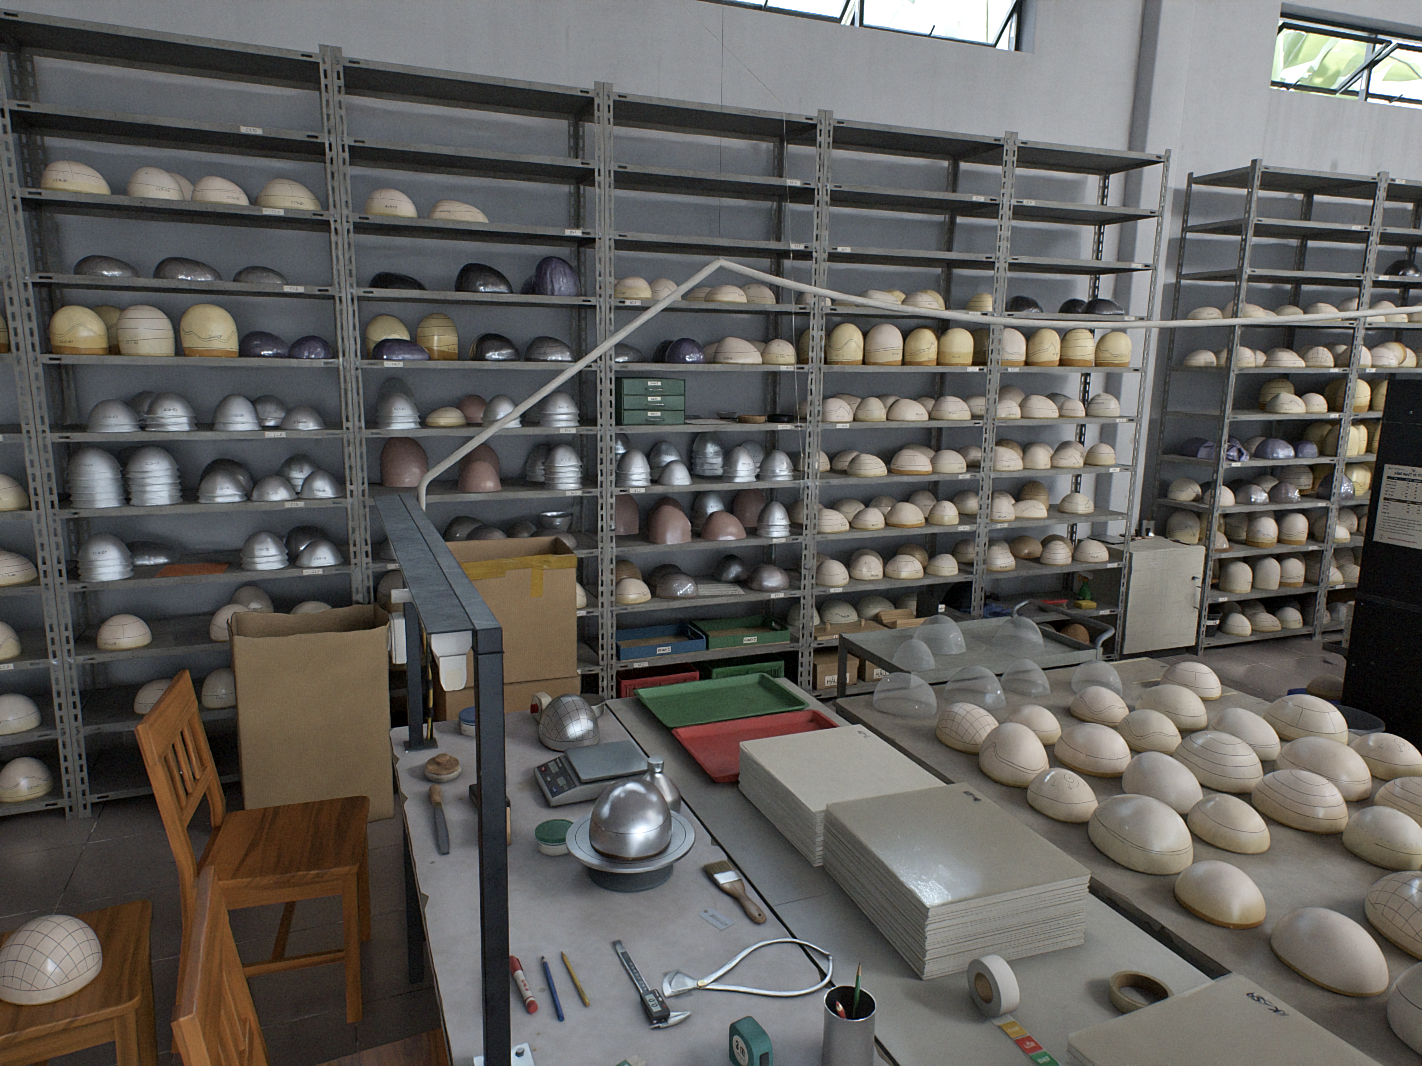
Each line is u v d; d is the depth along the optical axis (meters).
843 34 4.834
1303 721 2.604
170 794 2.340
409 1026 2.548
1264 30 5.844
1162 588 5.592
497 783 1.298
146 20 3.752
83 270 3.379
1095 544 5.422
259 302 4.058
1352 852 2.046
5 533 3.868
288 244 4.061
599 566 4.251
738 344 4.368
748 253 4.730
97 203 3.555
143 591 4.085
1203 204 5.910
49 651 3.512
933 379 5.398
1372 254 5.742
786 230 4.902
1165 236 5.690
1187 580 5.656
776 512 4.572
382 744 3.584
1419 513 3.573
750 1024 1.401
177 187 3.470
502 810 1.308
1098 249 5.530
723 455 4.737
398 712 4.153
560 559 3.703
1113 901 1.893
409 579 1.515
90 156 3.758
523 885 1.869
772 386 4.909
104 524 3.989
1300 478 6.265
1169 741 2.510
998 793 2.280
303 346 3.677
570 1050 1.436
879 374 5.260
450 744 2.525
